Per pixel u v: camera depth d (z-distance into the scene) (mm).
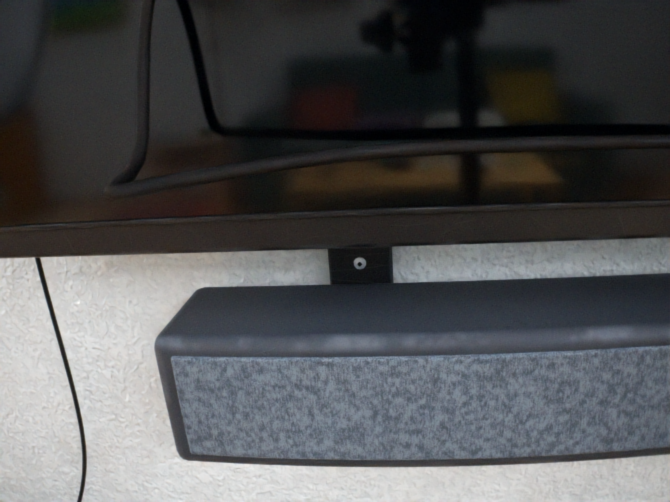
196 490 463
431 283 358
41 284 419
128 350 427
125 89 289
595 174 275
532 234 289
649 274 341
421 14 262
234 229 306
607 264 365
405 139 281
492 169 281
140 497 475
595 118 267
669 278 332
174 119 291
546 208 281
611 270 366
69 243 321
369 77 274
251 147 291
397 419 306
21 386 453
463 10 259
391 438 310
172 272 402
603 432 295
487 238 292
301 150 289
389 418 306
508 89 268
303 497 452
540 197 282
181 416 324
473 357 290
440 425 304
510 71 265
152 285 407
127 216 311
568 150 252
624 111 264
